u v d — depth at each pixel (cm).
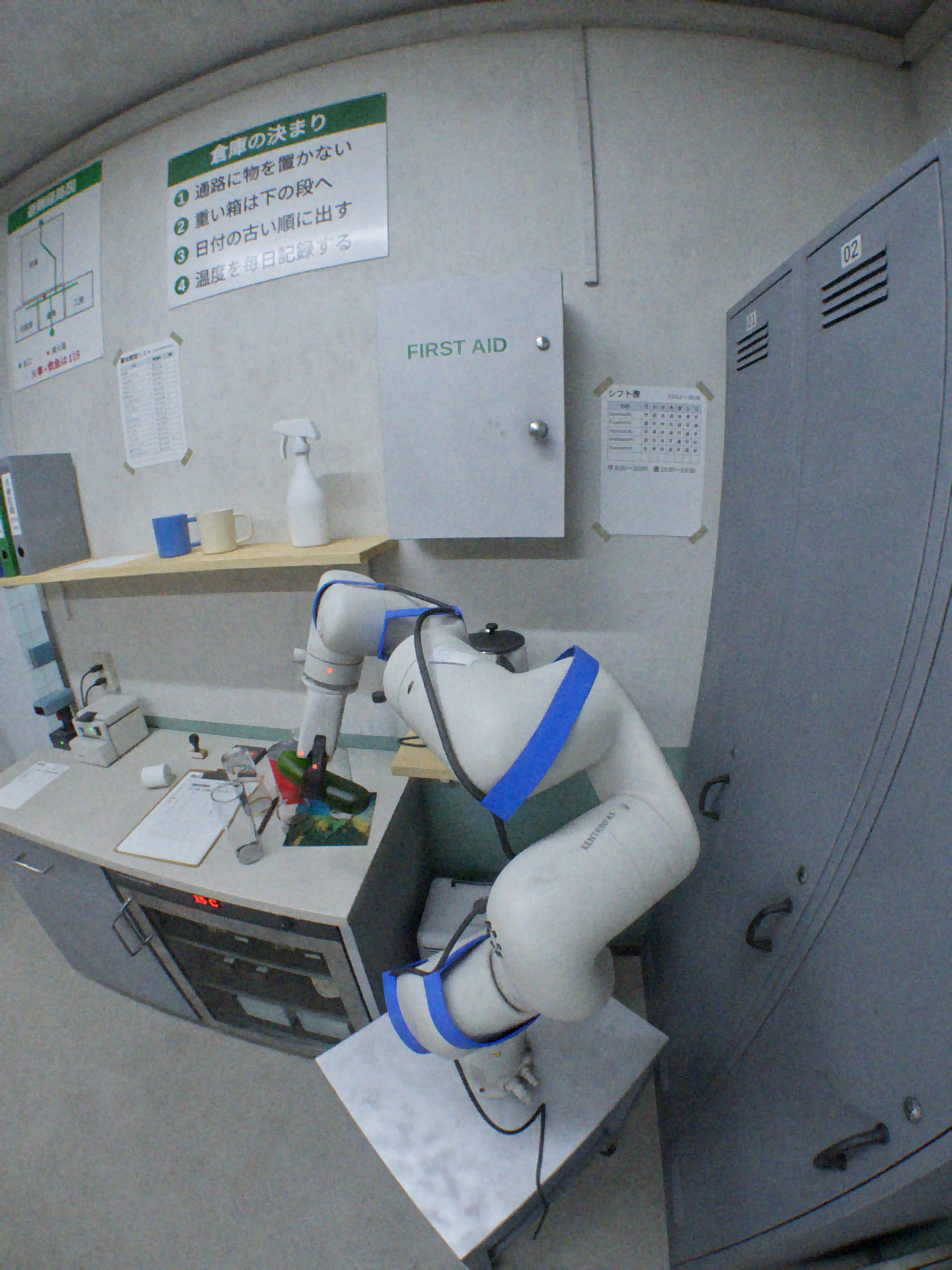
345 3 50.7
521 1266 60.4
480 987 36.2
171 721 128.5
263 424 94.1
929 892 29.3
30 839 83.2
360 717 117.8
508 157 68.3
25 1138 67.3
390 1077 56.9
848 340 39.8
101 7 36.0
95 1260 47.5
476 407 74.6
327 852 85.4
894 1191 21.1
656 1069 97.0
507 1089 53.3
